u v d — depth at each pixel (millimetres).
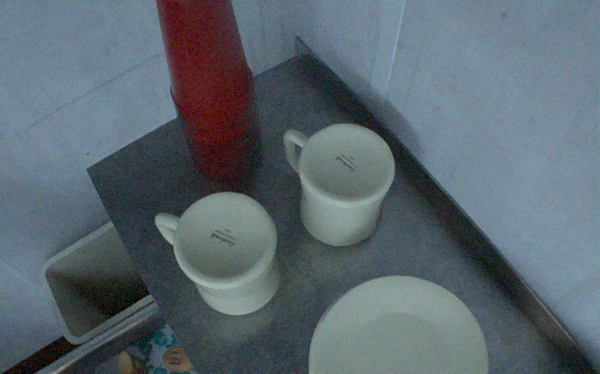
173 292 464
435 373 381
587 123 281
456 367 381
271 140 549
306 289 467
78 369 1004
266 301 452
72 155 1107
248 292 404
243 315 454
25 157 1009
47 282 1240
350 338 395
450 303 400
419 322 402
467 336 388
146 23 956
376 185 413
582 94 273
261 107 572
